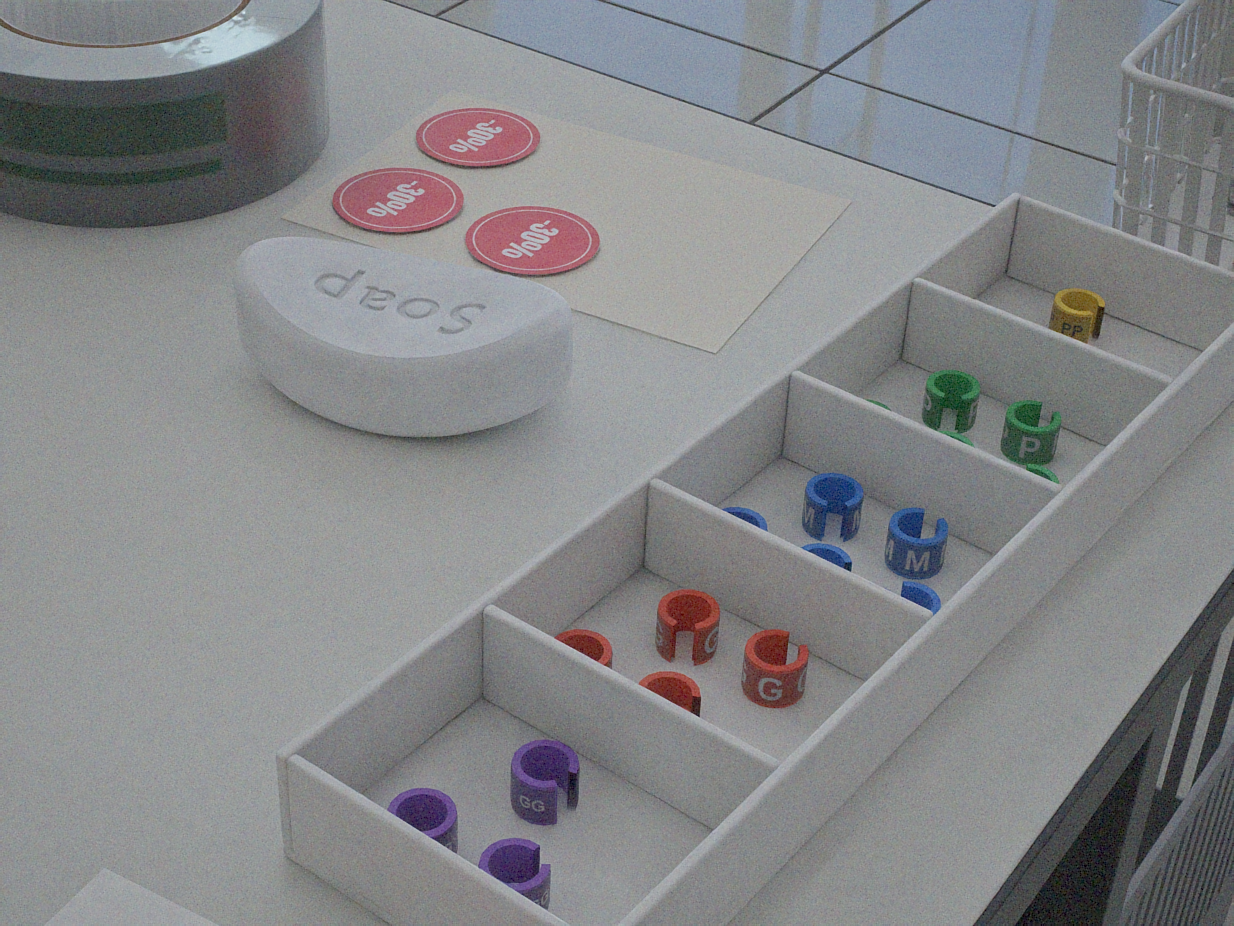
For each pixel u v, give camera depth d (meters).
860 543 0.509
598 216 0.638
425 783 0.439
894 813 0.441
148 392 0.556
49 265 0.606
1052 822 0.441
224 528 0.511
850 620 0.462
